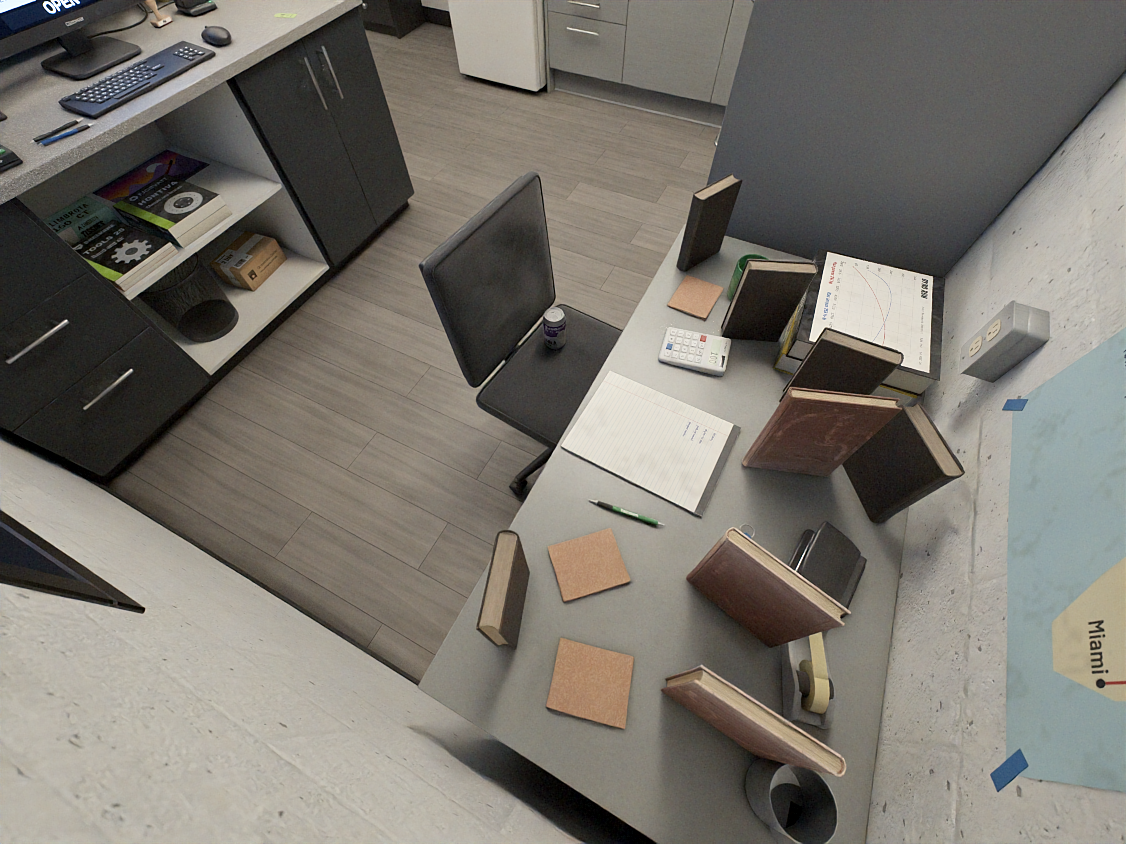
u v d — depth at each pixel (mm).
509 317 1330
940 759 582
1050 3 789
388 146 2220
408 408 1899
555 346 1420
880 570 823
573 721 716
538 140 2901
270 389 1959
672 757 691
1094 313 642
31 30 1359
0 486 798
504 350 1387
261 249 2084
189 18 1685
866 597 801
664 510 885
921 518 836
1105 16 776
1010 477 661
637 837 1011
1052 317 722
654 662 755
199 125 1812
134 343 1589
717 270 1219
